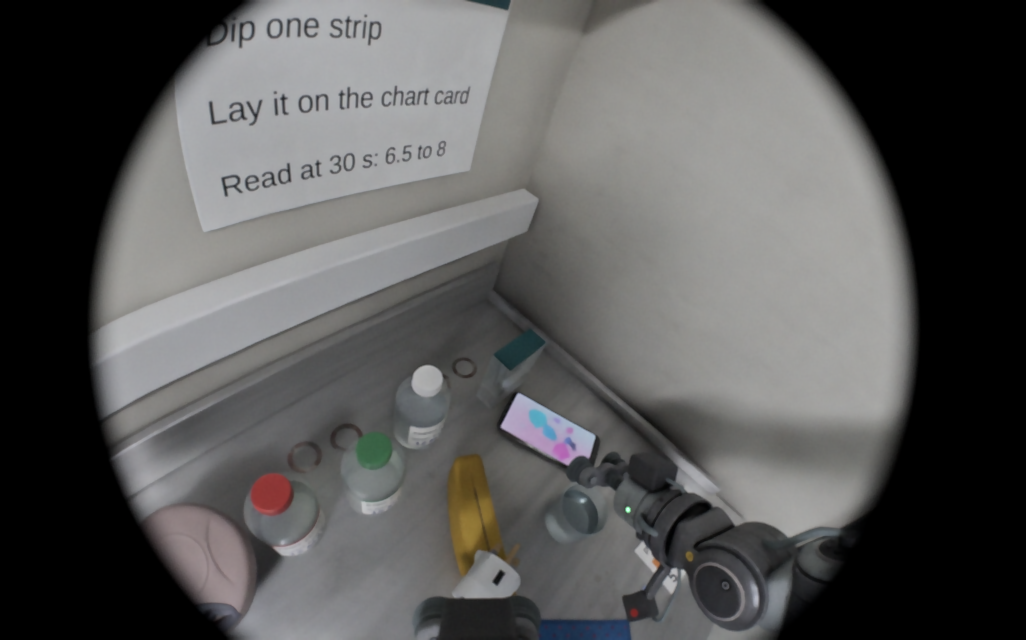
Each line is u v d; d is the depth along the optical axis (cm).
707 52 33.6
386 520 39.5
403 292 50.5
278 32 19.8
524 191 54.7
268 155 25.0
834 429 40.0
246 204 26.2
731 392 47.9
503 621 13.6
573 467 39.5
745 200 37.7
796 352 40.2
